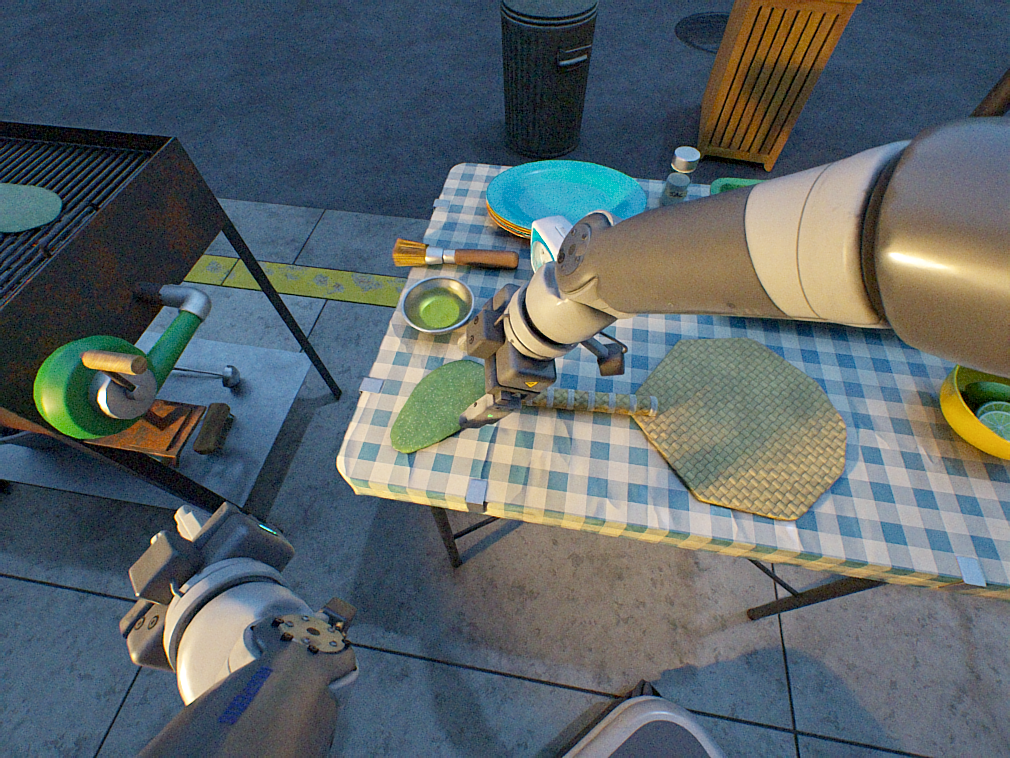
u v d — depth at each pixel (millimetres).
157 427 667
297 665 210
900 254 145
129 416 580
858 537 481
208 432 1114
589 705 1035
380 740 1004
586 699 1041
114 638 1113
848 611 1133
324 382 1506
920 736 1001
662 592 1159
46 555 1218
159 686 1060
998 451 495
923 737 1000
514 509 507
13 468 1120
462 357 609
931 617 1125
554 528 1247
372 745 999
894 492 507
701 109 2335
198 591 270
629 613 1134
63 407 525
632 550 1215
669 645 1097
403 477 520
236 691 179
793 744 995
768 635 1107
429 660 1088
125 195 688
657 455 532
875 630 1111
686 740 805
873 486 510
